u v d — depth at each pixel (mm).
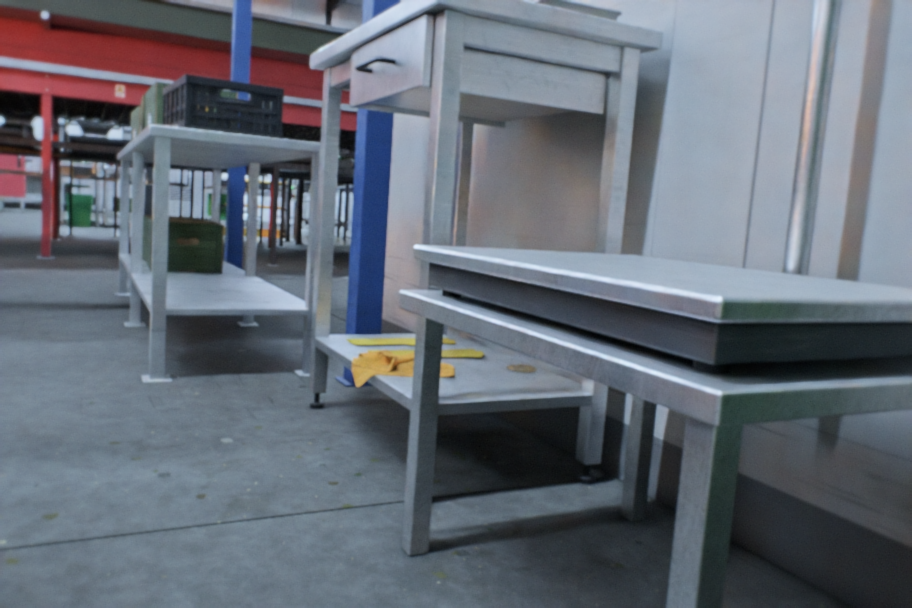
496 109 1669
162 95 2776
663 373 660
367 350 1863
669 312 671
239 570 1125
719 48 1399
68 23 5456
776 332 675
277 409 2013
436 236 1360
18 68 5472
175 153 2953
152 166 8873
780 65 1276
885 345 748
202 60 6039
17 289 3953
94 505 1320
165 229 2181
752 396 614
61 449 1590
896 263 1091
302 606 1036
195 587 1067
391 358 1667
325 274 2001
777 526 1269
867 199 1132
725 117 1384
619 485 1609
